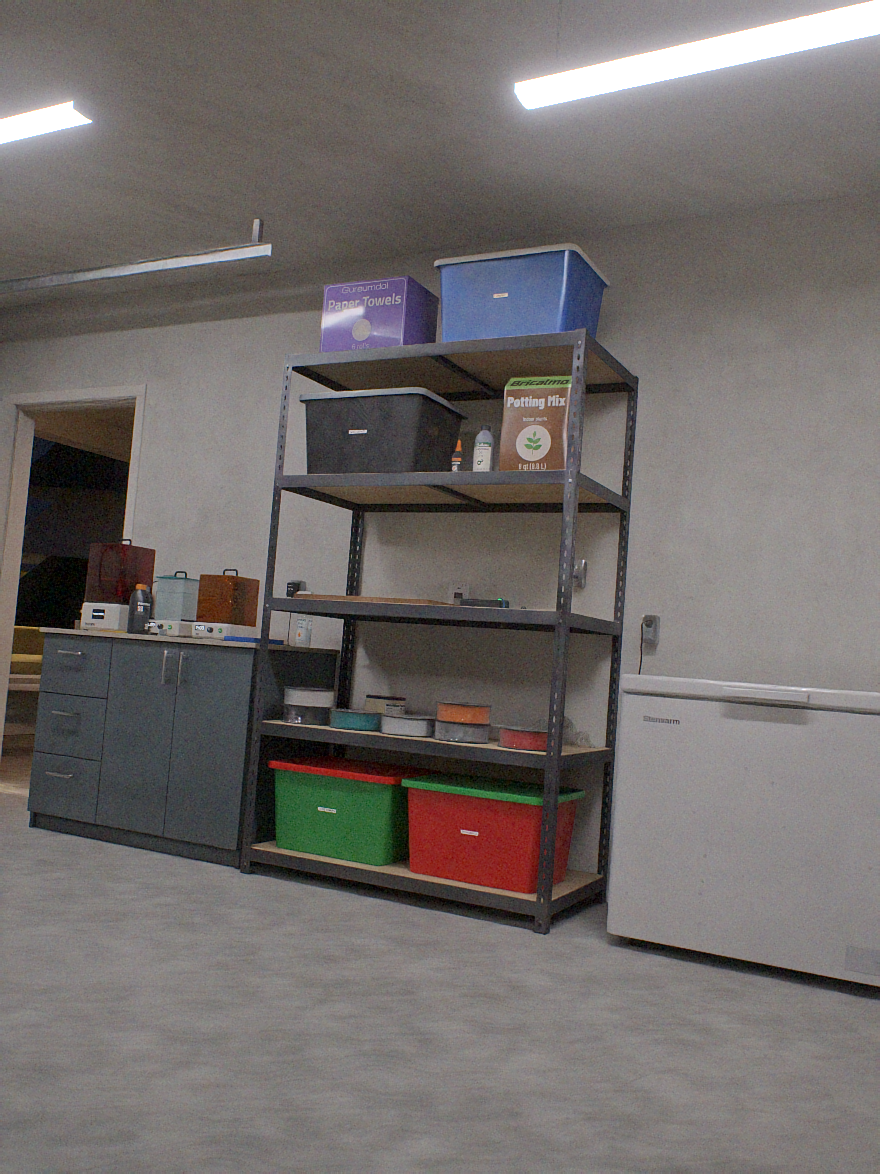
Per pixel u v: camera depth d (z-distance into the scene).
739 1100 2.132
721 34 2.410
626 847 3.249
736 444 3.823
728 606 3.782
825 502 3.661
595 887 3.774
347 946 3.035
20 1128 1.781
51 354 5.541
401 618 4.382
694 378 3.918
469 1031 2.412
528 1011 2.583
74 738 4.393
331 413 3.977
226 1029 2.309
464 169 3.736
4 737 8.081
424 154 3.648
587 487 3.543
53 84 3.369
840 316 3.695
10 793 5.369
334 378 4.286
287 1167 1.716
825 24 2.309
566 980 2.865
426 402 3.850
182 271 4.984
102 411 7.491
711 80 3.067
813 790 3.013
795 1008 2.771
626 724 3.286
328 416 3.984
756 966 3.154
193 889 3.590
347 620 4.498
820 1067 2.353
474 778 3.898
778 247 3.819
